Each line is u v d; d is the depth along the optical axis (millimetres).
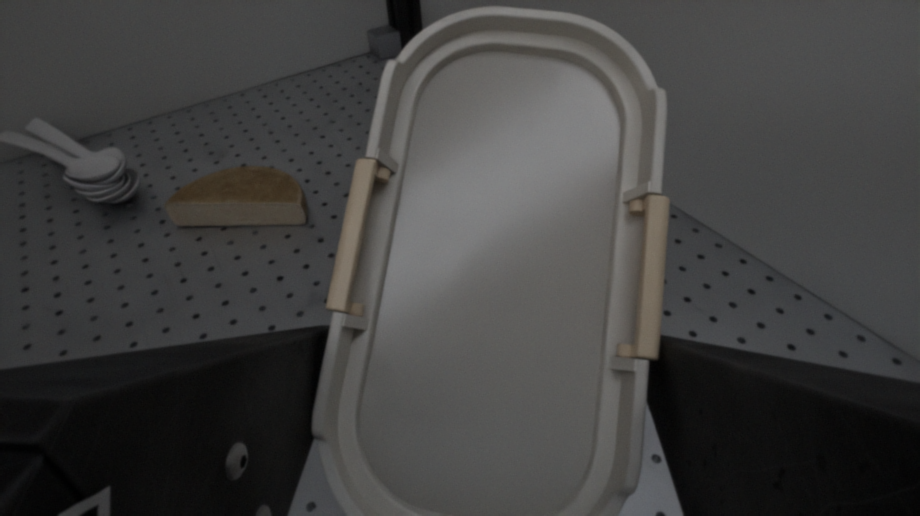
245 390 86
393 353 134
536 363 131
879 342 380
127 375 62
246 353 86
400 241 141
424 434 129
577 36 146
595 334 132
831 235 382
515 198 141
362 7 747
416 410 130
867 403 55
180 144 625
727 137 421
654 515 302
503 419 129
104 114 642
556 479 125
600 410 125
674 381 109
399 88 145
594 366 130
